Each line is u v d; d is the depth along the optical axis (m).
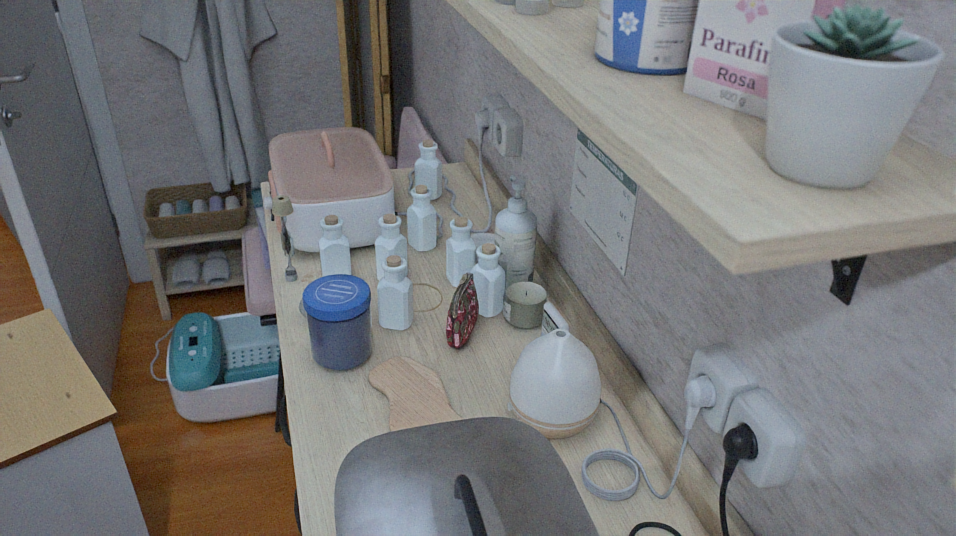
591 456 1.014
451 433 0.840
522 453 0.814
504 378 1.163
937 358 0.581
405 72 2.473
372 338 1.210
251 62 2.560
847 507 0.703
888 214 0.469
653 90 0.652
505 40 0.792
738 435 0.770
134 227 2.744
